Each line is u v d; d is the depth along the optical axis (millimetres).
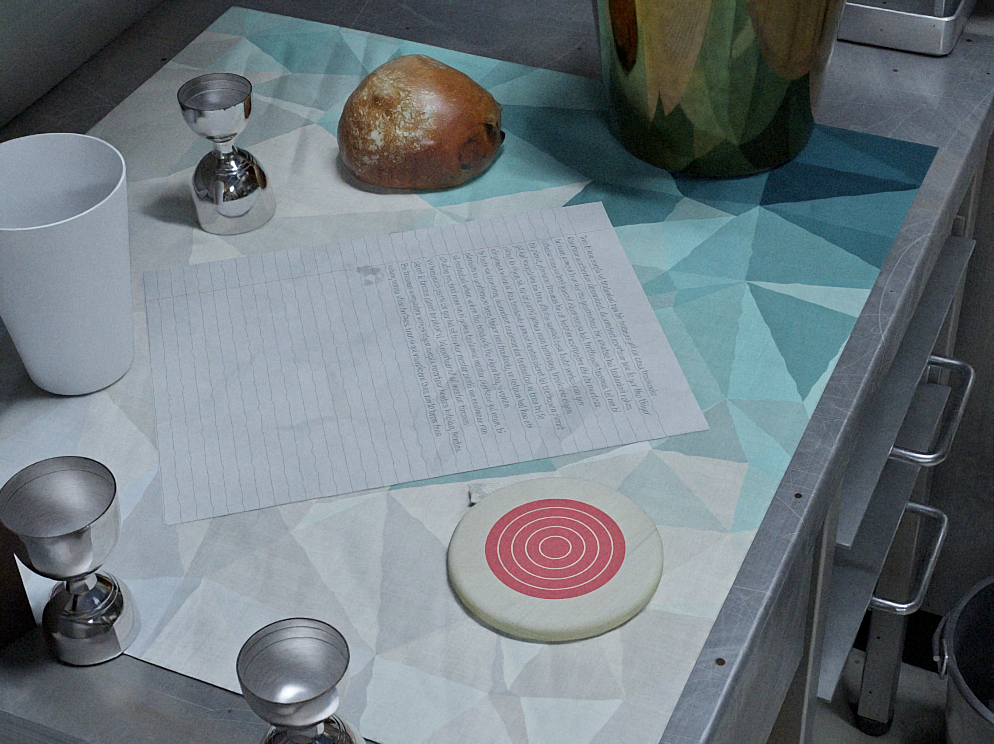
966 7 1171
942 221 1015
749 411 881
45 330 873
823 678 1182
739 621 771
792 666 937
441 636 769
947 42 1151
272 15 1243
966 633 1573
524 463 857
